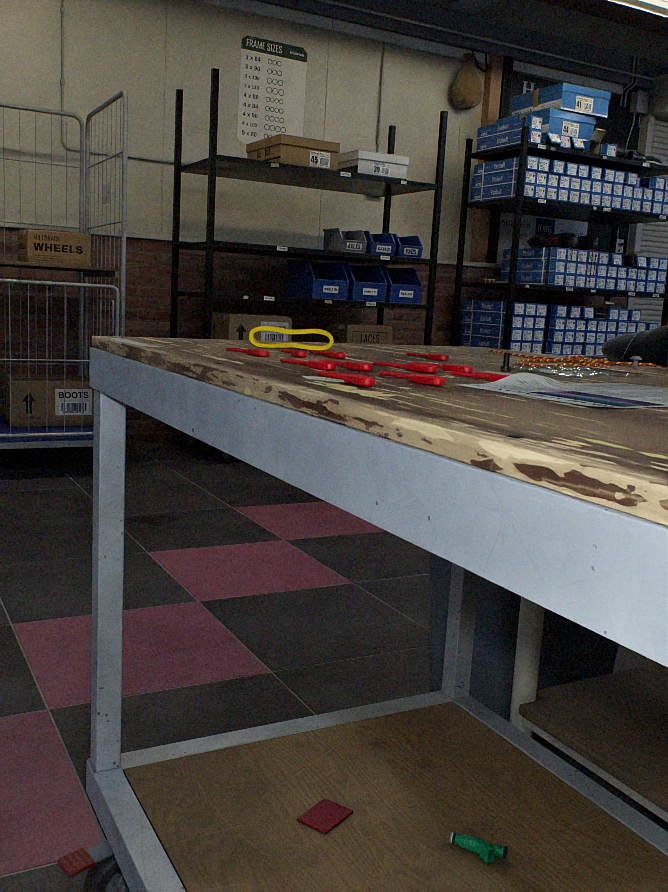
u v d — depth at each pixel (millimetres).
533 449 395
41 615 2272
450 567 1775
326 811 1135
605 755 1347
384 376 747
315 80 5189
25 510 3316
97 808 1177
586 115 5204
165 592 2497
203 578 2639
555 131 5115
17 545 2868
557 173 5114
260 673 1998
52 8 4454
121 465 1142
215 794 1166
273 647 2147
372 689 1944
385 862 1044
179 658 2053
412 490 473
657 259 5613
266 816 1123
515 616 1655
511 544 401
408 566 2875
